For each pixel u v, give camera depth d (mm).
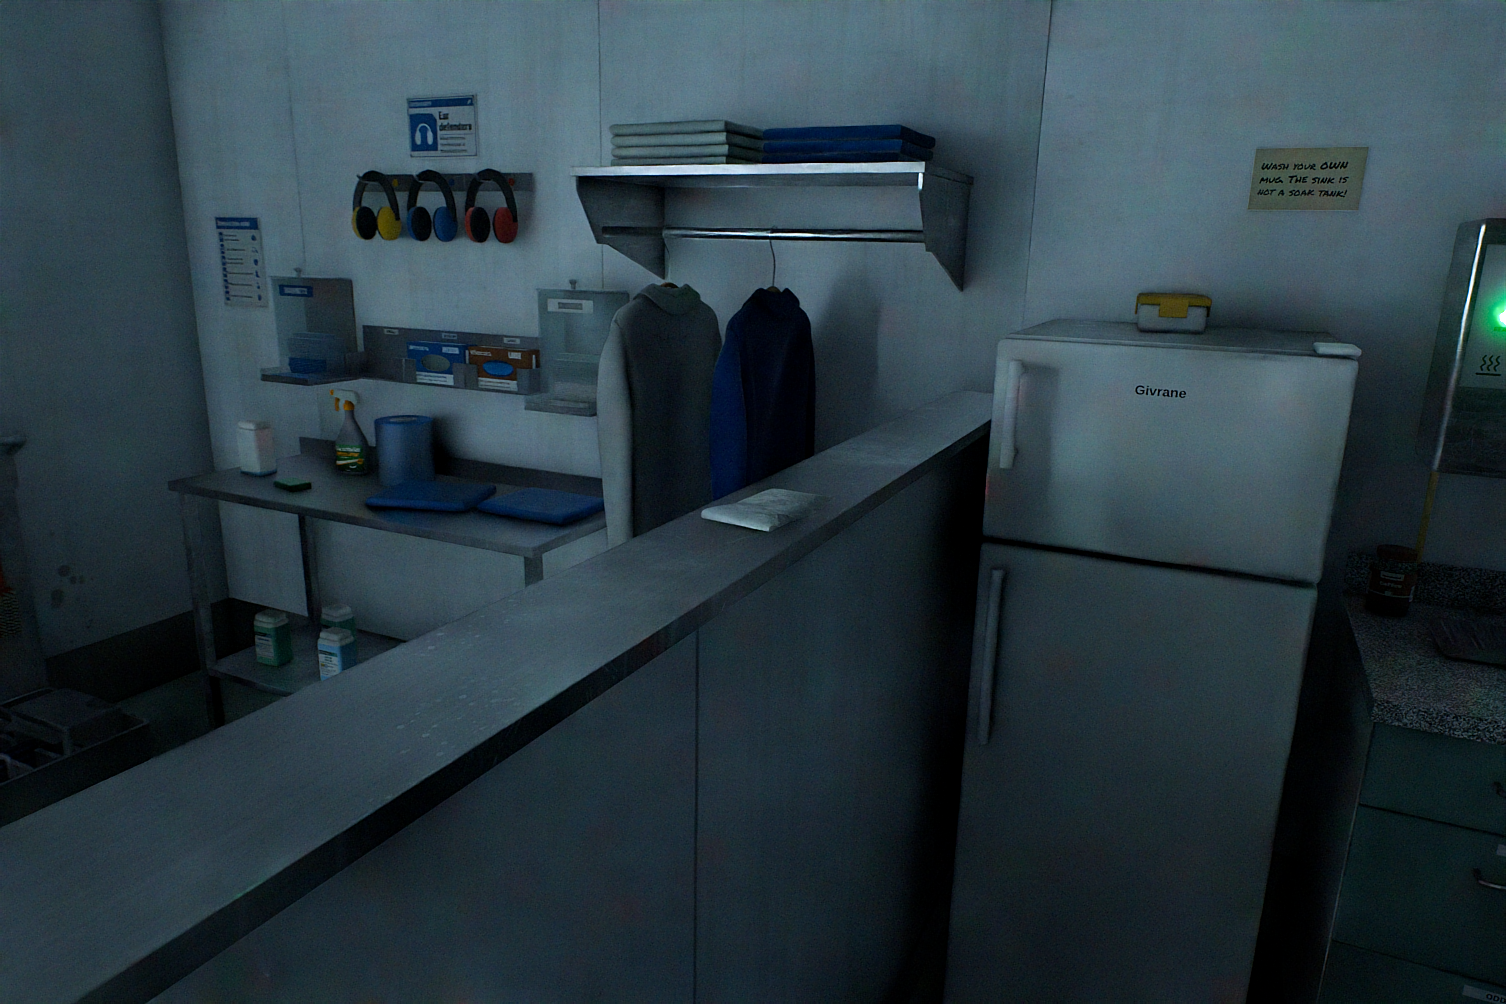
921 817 2054
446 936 707
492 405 3036
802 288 2518
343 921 615
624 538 2273
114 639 3408
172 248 3417
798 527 1185
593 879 883
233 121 3242
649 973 1008
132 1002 454
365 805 582
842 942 1638
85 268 3168
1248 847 1722
